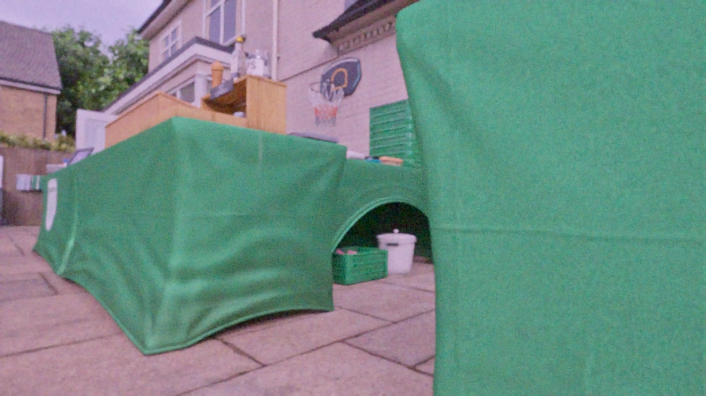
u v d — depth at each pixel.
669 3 0.322
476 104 0.451
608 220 0.356
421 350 1.206
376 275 2.393
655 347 0.328
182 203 1.196
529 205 0.411
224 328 1.410
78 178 2.289
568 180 0.382
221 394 0.909
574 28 0.374
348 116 4.531
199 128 1.200
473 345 0.457
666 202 0.327
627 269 0.344
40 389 0.928
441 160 0.497
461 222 0.476
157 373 1.022
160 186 1.257
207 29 7.465
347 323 1.484
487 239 0.450
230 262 1.292
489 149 0.444
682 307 0.316
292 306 1.486
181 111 1.188
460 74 0.467
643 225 0.337
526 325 0.412
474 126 0.456
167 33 9.082
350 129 4.503
